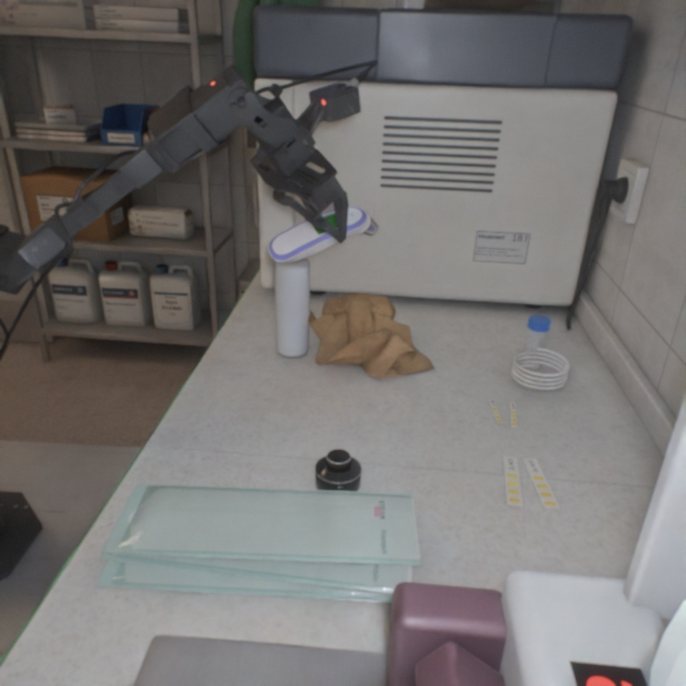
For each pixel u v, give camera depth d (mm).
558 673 307
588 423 782
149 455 695
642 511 638
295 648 413
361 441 731
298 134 675
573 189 991
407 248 1059
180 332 2675
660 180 822
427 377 876
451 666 334
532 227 1024
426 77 939
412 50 924
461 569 559
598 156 966
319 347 859
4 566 780
